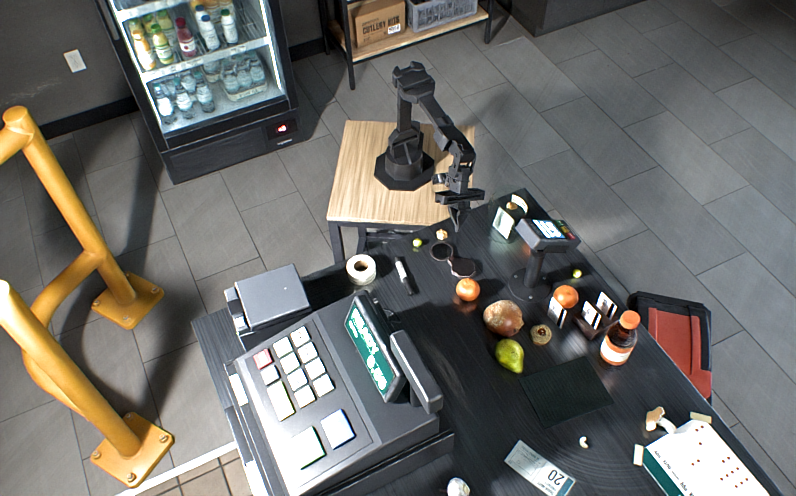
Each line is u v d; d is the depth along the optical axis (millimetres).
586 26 4072
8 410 2674
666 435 1591
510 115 3622
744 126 3523
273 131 3337
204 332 1793
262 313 1655
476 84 3782
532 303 1820
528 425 1615
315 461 1417
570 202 3243
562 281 1860
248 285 1706
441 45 4002
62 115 3540
